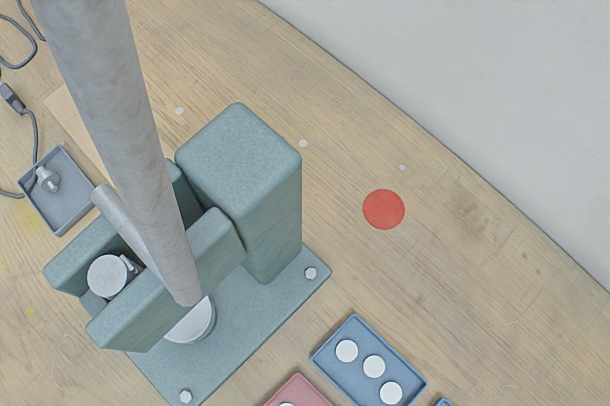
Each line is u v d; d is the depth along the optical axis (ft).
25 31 2.040
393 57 1.663
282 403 1.476
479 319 1.569
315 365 1.483
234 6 2.072
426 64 1.549
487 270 1.630
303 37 2.000
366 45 1.735
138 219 0.437
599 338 1.528
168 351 1.476
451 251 1.657
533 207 1.640
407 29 1.489
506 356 1.520
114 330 0.777
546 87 1.204
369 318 1.579
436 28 1.381
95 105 0.279
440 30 1.374
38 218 1.719
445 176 1.761
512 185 1.653
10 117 1.887
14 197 1.722
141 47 1.998
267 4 2.060
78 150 1.820
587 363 1.498
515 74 1.264
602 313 1.560
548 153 1.383
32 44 2.011
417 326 1.566
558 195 1.480
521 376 1.494
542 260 1.638
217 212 0.851
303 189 1.748
